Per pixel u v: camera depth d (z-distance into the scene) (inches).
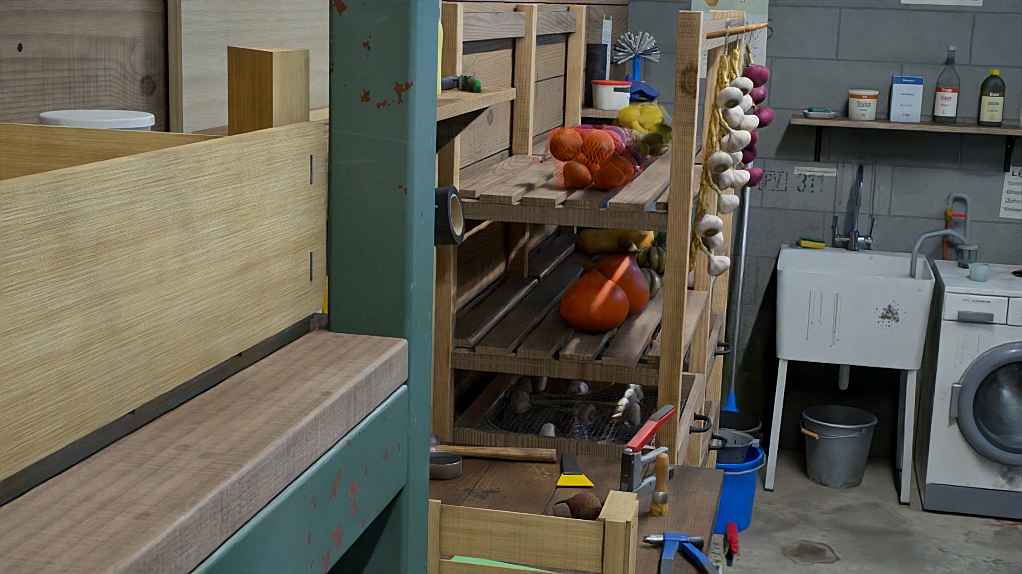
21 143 22.34
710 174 114.08
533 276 145.33
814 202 219.47
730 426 212.56
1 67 52.73
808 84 216.14
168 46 64.97
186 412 17.36
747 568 179.11
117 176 15.30
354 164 21.09
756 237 222.50
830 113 209.49
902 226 217.30
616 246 154.99
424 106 21.25
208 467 15.39
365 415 19.65
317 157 20.85
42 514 13.86
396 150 20.90
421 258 21.73
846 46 213.83
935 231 212.01
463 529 68.43
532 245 157.69
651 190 117.59
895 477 215.97
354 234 21.31
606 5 197.46
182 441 16.24
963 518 199.32
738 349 226.68
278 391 18.40
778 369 204.02
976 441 195.31
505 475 107.44
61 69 56.93
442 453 108.85
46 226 14.04
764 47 216.40
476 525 68.24
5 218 13.35
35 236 13.87
